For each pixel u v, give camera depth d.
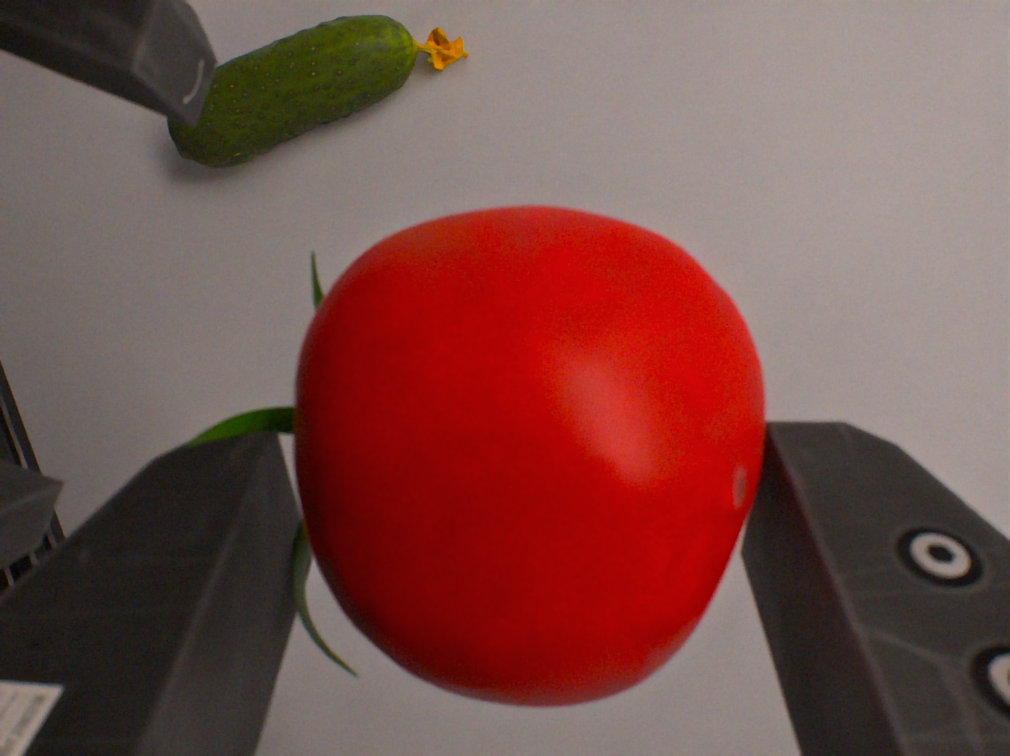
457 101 0.421
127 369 0.446
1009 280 0.375
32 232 0.459
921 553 0.079
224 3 0.445
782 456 0.092
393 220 0.424
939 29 0.384
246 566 0.089
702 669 0.390
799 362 0.389
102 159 0.454
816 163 0.391
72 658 0.073
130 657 0.073
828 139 0.390
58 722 0.067
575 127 0.411
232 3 0.444
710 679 0.389
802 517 0.085
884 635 0.071
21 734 0.066
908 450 0.379
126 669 0.072
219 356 0.437
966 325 0.377
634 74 0.407
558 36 0.414
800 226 0.391
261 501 0.094
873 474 0.089
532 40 0.416
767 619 0.099
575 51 0.412
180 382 0.440
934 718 0.064
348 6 0.433
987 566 0.077
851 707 0.072
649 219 0.403
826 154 0.390
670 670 0.393
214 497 0.091
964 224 0.379
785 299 0.391
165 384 0.442
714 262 0.397
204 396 0.438
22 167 0.462
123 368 0.446
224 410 0.436
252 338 0.435
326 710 0.420
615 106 0.408
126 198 0.450
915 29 0.386
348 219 0.428
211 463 0.096
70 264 0.454
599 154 0.408
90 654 0.073
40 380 0.455
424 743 0.411
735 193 0.396
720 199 0.398
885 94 0.387
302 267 0.432
